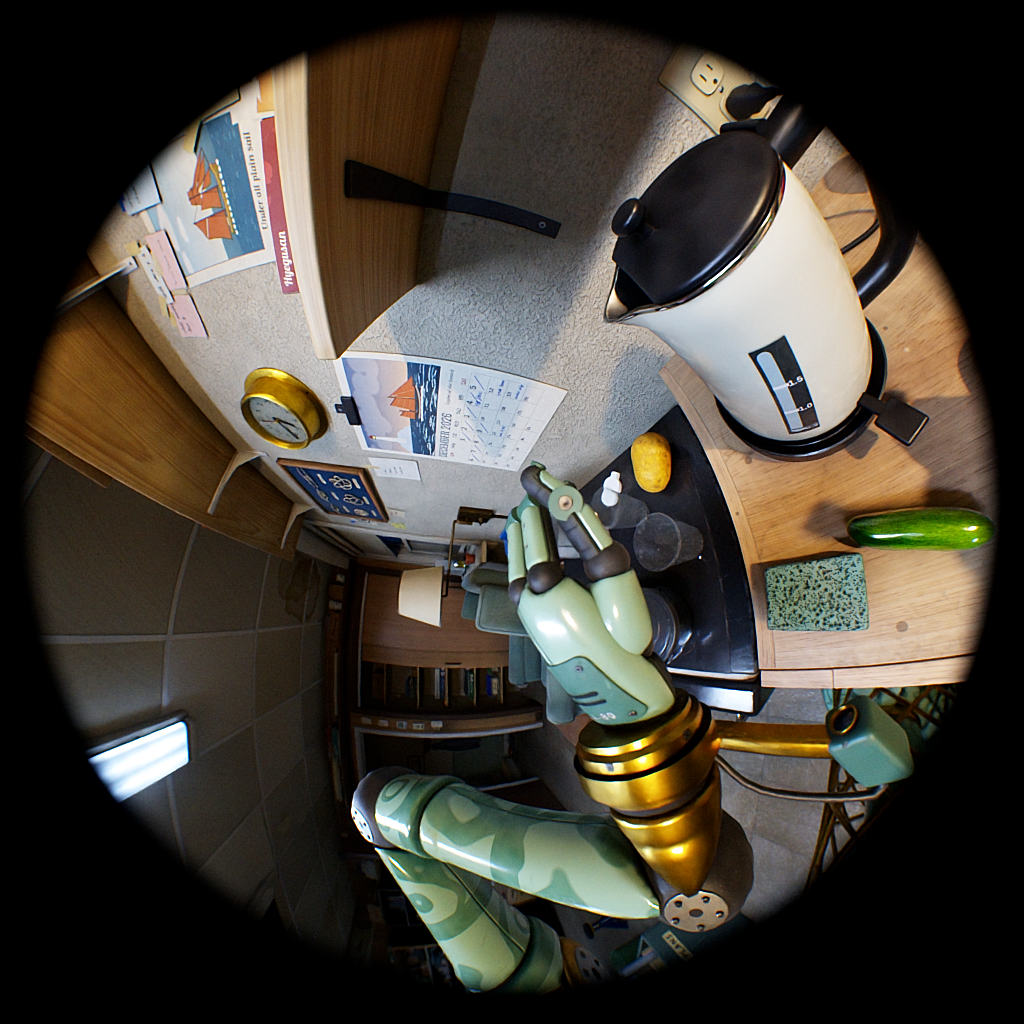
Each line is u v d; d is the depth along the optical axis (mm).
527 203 116
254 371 234
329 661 1525
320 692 1276
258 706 548
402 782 77
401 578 814
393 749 1967
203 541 462
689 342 89
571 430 459
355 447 491
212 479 332
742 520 165
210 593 467
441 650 1972
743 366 75
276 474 575
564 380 345
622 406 386
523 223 135
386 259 109
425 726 1524
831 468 75
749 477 160
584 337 270
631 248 74
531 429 454
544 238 152
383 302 140
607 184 85
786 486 119
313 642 1368
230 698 391
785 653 86
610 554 75
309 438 371
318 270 57
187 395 198
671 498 322
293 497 751
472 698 2061
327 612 1711
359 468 571
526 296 221
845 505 63
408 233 116
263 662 720
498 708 1865
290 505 769
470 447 508
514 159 73
